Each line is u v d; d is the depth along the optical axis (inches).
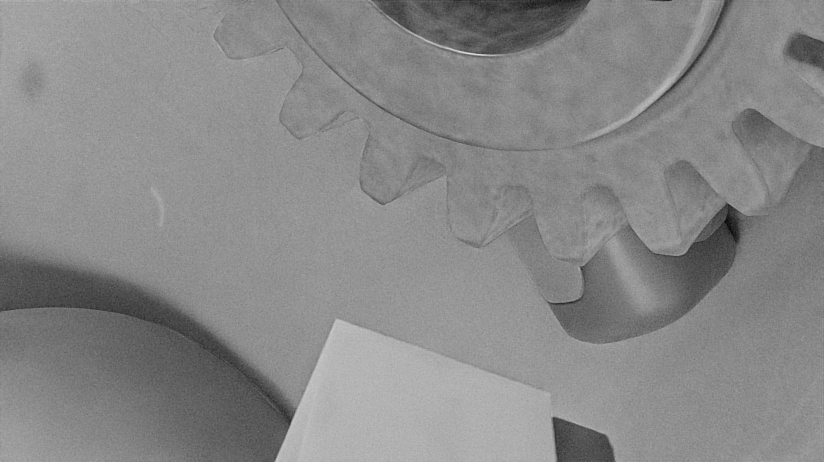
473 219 9.01
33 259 12.77
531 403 2.42
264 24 9.19
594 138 8.56
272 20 9.16
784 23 7.98
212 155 11.79
